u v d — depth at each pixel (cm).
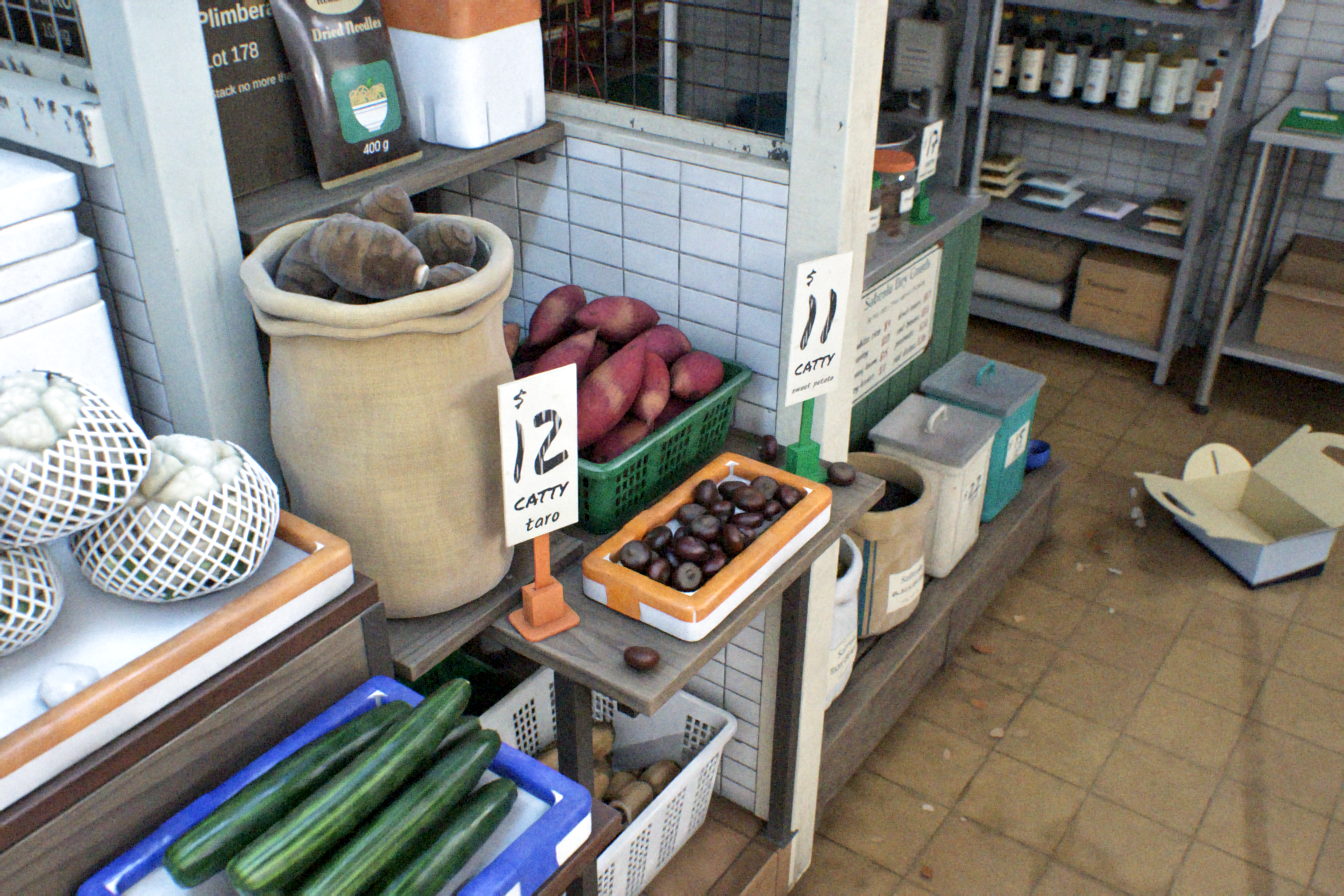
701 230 172.2
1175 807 240.6
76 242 129.4
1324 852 231.3
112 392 137.3
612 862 187.2
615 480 155.2
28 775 101.3
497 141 169.5
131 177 126.8
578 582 151.0
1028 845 232.2
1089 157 413.6
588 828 115.8
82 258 130.0
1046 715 262.5
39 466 104.0
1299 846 232.5
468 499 135.0
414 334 123.3
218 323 134.8
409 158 161.7
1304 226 384.2
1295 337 360.4
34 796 102.0
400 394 125.8
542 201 187.2
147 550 113.4
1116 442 361.3
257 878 96.1
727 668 206.9
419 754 107.8
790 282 167.2
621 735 223.9
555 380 128.2
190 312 131.5
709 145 168.9
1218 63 379.1
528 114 173.5
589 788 150.0
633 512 163.5
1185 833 235.0
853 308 169.8
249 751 119.5
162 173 123.9
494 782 114.4
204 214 129.2
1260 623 289.6
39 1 147.6
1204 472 319.9
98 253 136.9
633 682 135.5
